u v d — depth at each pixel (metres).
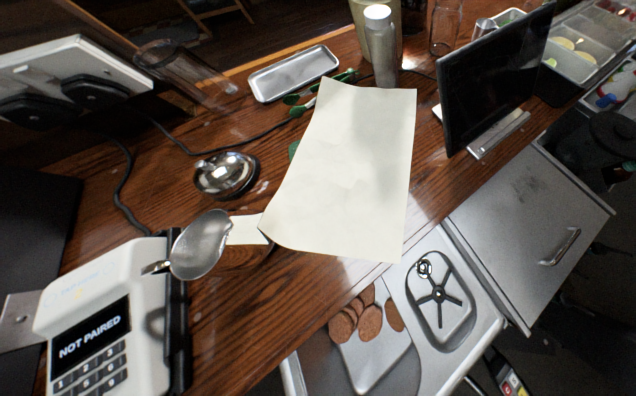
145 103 0.339
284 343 0.210
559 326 0.544
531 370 0.867
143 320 0.190
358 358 0.458
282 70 0.439
